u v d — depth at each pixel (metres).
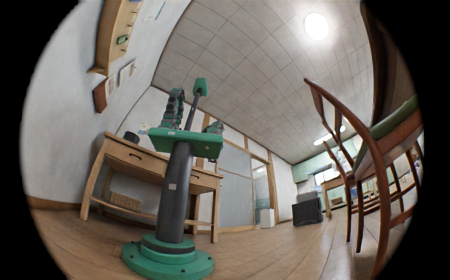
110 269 0.147
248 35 1.312
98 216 0.689
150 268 0.252
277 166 4.031
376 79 0.169
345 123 2.524
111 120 1.033
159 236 0.461
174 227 0.509
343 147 0.431
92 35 0.182
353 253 0.171
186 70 1.879
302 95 2.124
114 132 1.258
